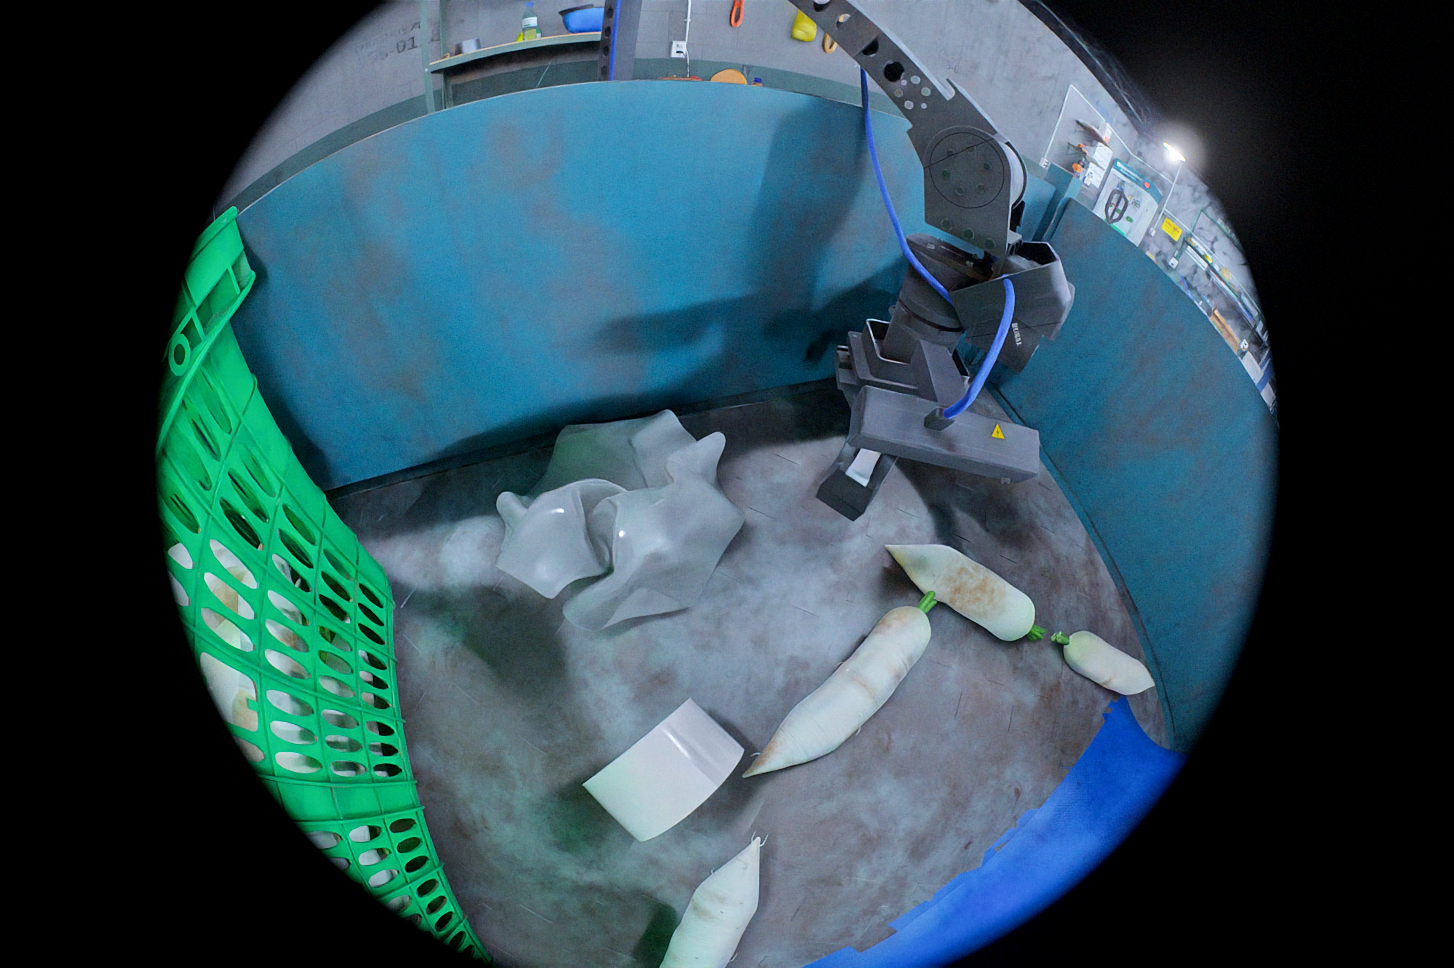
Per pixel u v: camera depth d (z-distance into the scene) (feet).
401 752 0.578
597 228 0.811
